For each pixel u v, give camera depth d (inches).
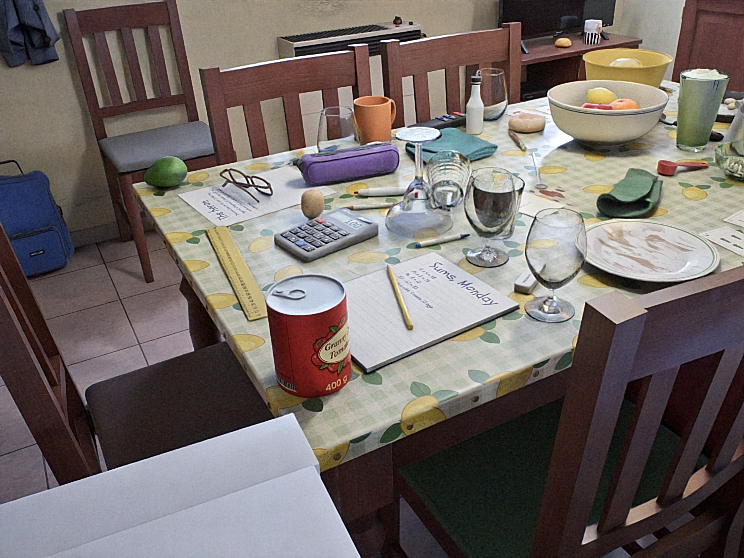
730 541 39.69
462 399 29.35
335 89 64.10
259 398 47.32
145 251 97.96
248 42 111.76
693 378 46.89
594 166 52.03
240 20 109.64
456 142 55.91
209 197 49.71
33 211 100.33
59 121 103.04
